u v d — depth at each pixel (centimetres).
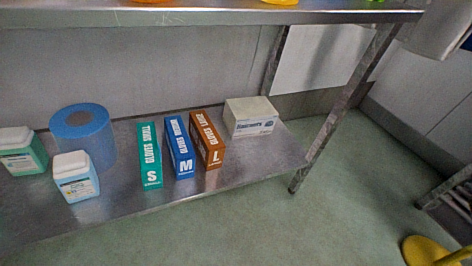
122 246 87.5
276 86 129.3
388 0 60.4
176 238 91.9
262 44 106.8
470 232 109.8
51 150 86.4
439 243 104.3
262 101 105.6
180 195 79.2
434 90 133.6
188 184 82.8
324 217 106.4
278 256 91.5
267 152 98.9
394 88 152.9
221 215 101.2
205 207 103.1
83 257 83.4
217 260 87.8
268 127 104.0
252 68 114.2
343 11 47.1
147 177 74.0
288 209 107.3
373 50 64.8
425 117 139.7
